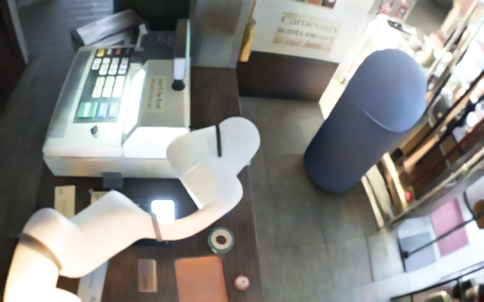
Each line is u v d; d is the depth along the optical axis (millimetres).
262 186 1915
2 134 1722
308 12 1646
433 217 2021
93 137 664
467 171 1296
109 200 399
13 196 1516
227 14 1031
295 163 2056
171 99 673
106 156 698
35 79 2053
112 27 1399
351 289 1626
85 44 1298
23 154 1688
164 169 769
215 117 965
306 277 1635
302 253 1715
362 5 1581
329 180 1887
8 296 253
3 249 1316
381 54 1275
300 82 2207
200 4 977
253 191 1885
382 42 1949
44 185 727
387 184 2112
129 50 842
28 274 272
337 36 1819
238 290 691
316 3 1551
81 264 364
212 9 1004
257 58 1969
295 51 1932
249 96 2305
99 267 650
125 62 816
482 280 1751
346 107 1509
